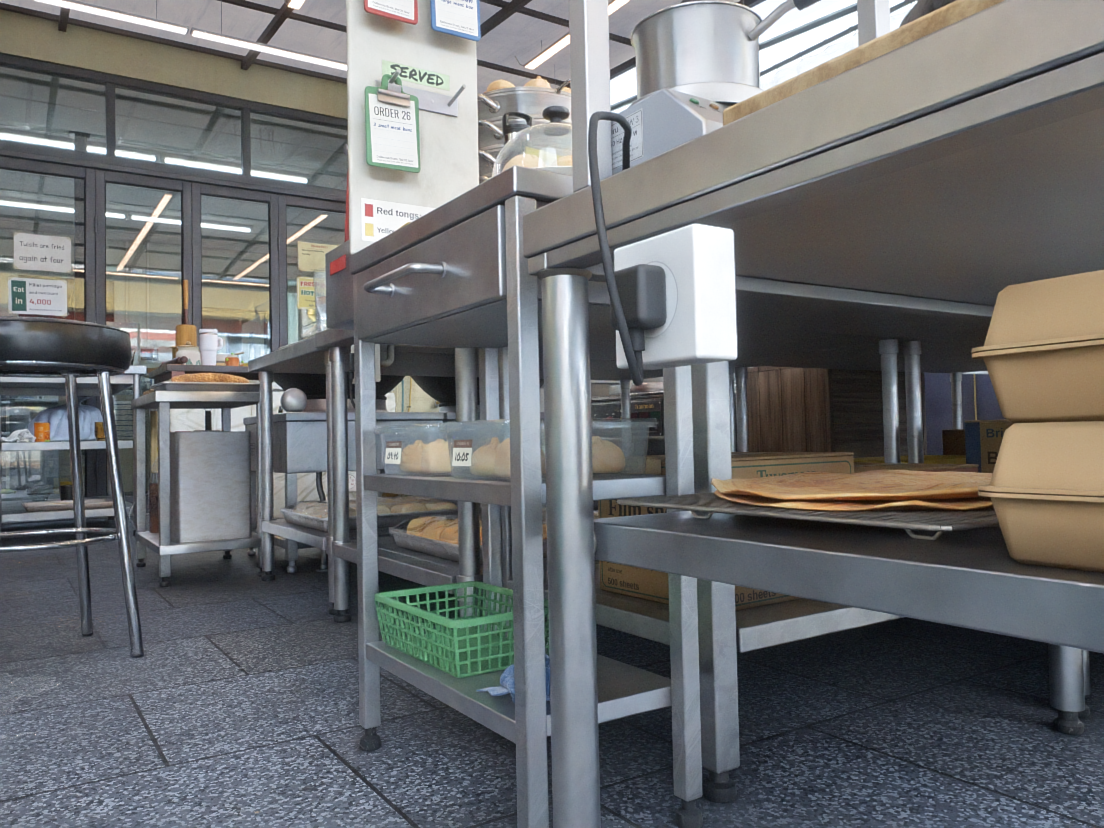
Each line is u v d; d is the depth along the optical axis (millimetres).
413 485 1049
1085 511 436
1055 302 455
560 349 739
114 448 1751
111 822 976
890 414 2148
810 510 636
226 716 1348
